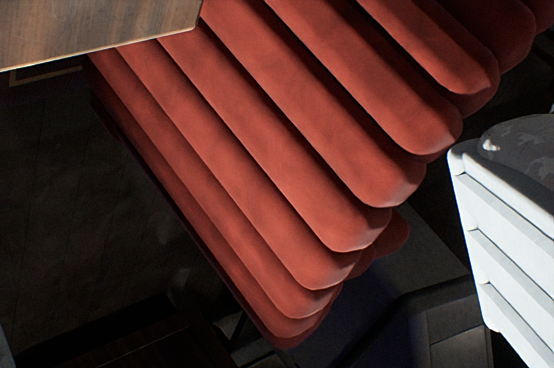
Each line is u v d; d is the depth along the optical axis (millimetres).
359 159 958
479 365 2126
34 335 2394
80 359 2419
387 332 1984
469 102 944
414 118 933
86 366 2410
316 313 1133
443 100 936
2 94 1621
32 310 2287
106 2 504
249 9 1057
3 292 2138
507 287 58
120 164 2030
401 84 947
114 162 2009
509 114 3344
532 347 56
